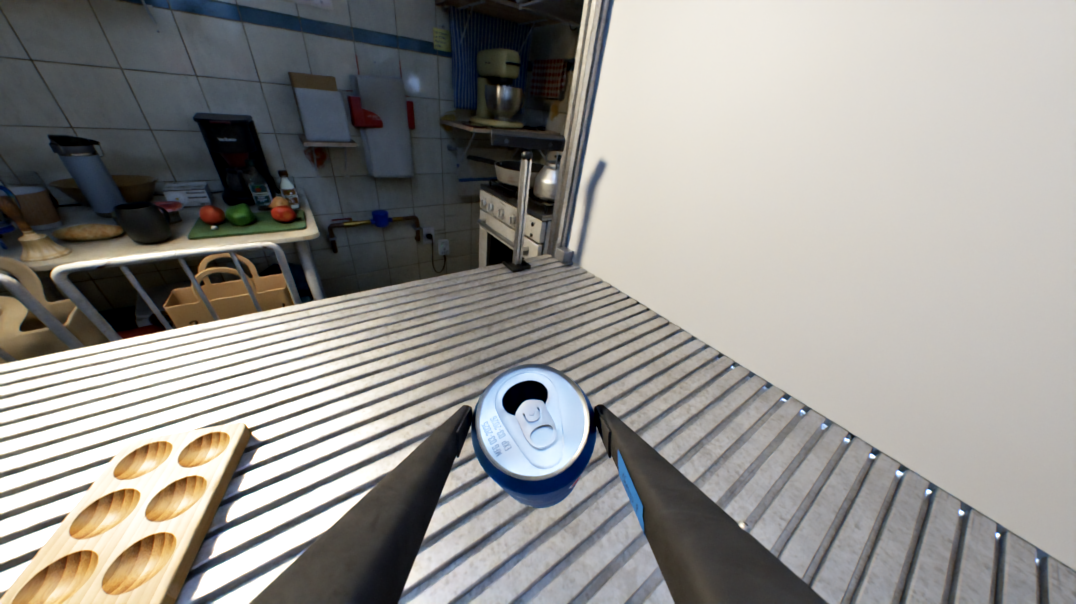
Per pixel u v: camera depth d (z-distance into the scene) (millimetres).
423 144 1828
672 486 95
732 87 530
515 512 365
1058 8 302
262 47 1301
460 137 1925
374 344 578
